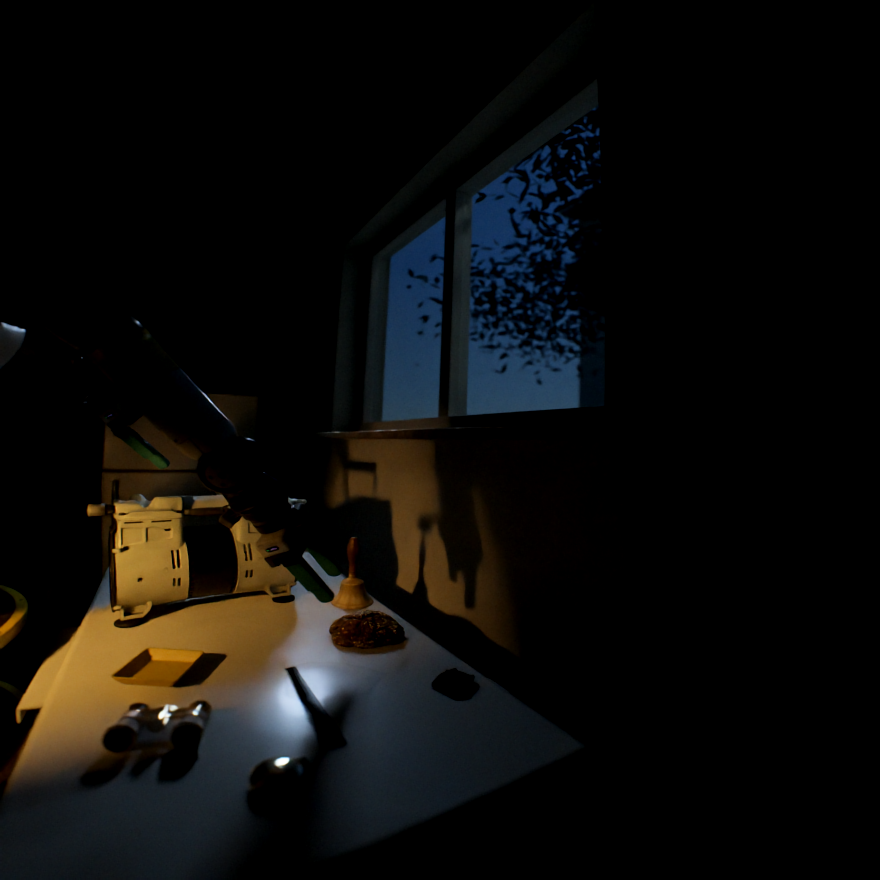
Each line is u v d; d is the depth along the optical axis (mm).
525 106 906
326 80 1211
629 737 567
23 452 1859
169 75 1179
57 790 337
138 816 319
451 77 1041
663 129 554
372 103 1308
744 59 460
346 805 347
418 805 349
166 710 435
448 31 1036
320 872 284
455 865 341
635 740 558
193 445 539
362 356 1719
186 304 2195
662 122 555
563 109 859
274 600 846
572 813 412
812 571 396
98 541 1607
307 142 1506
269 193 1856
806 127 412
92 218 1962
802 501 421
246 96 1273
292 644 665
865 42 365
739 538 473
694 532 519
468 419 1111
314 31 1041
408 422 1377
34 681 524
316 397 1869
